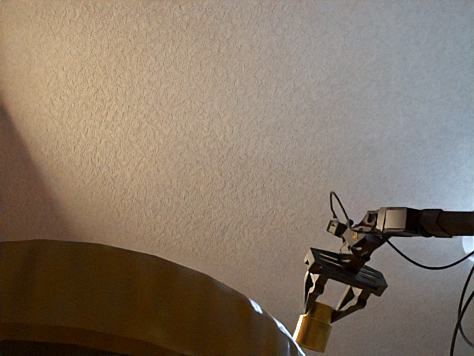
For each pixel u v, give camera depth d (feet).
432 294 11.151
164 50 8.778
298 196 10.083
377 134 9.377
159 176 9.986
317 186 9.956
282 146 9.570
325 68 8.820
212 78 8.985
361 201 10.082
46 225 10.661
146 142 9.640
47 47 8.832
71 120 9.481
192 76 8.982
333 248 10.659
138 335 0.227
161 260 0.248
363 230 4.896
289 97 9.099
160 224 10.536
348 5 8.302
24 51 8.883
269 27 8.521
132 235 10.699
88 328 0.224
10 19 8.625
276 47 8.678
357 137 9.422
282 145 9.560
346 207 10.162
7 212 10.540
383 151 9.539
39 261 0.238
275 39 8.613
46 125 9.551
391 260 10.750
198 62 8.856
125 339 0.225
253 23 8.500
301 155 9.645
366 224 4.885
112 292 0.234
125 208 10.379
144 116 9.385
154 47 8.760
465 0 8.195
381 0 8.245
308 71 8.857
